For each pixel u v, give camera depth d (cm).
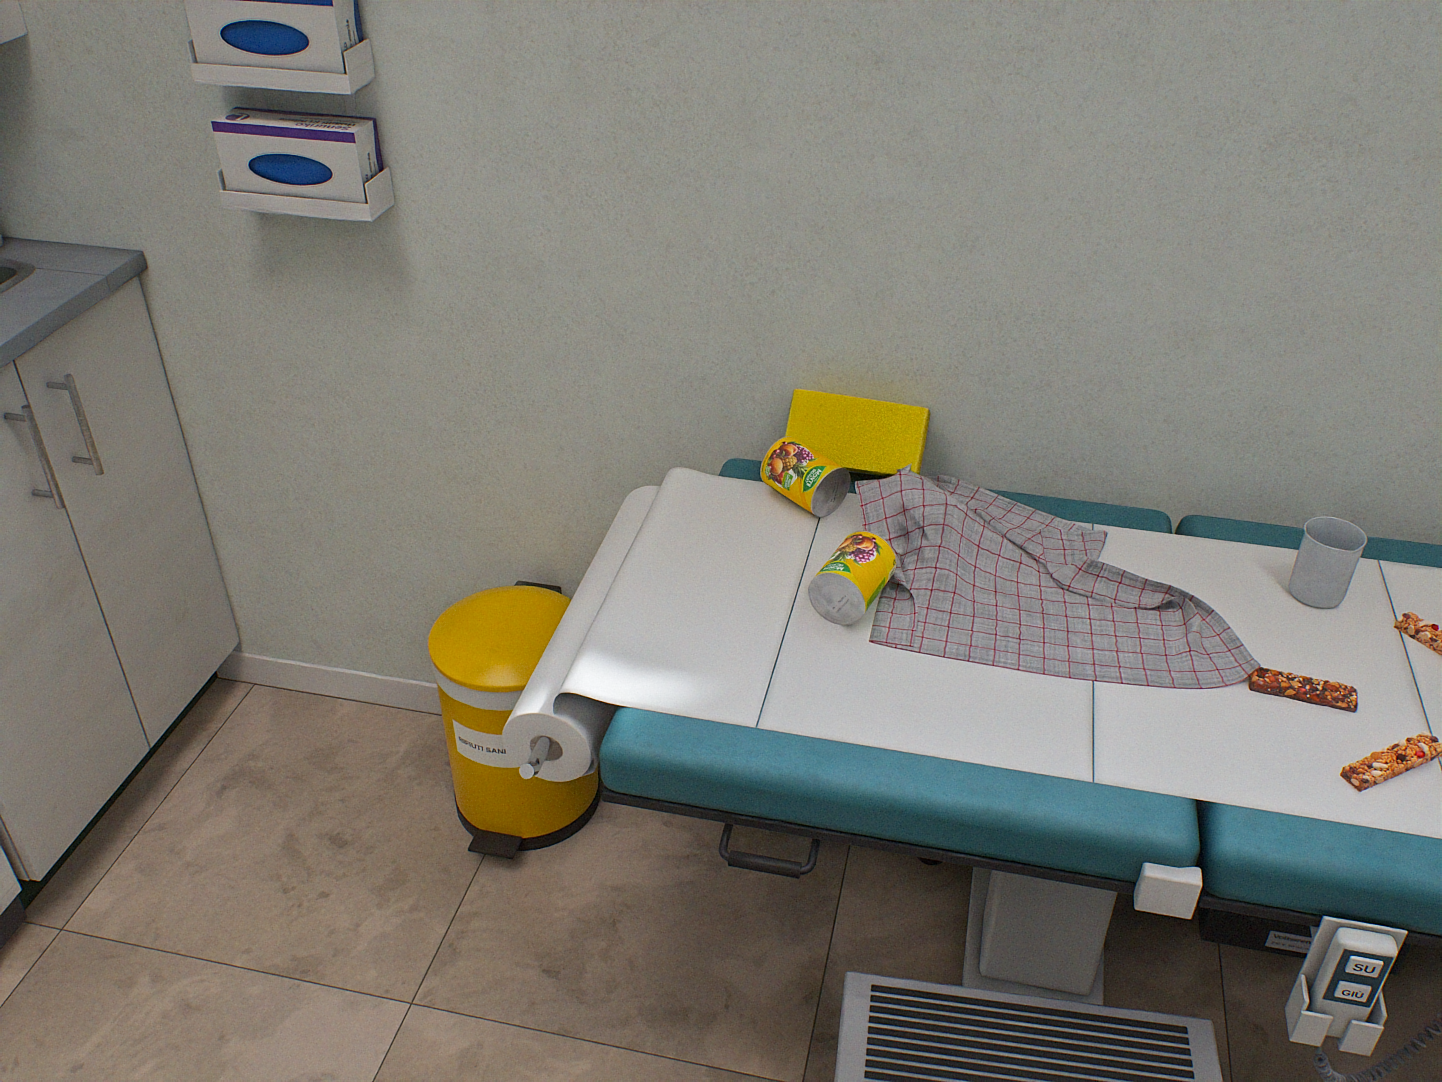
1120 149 161.3
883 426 183.1
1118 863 133.8
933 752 141.4
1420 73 149.1
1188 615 158.6
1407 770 139.3
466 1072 186.5
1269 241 163.6
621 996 196.9
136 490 212.0
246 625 246.8
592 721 153.8
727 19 163.1
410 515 221.8
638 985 198.5
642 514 184.2
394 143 183.0
